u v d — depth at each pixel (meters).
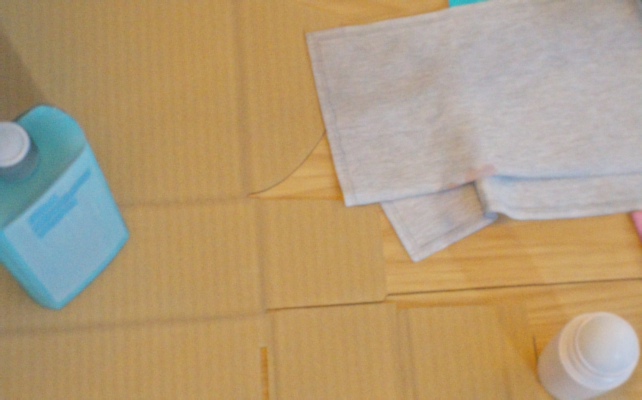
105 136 0.874
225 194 0.861
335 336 0.829
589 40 0.897
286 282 0.840
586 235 0.855
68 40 0.898
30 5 0.907
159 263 0.845
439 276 0.845
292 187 0.866
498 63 0.891
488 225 0.857
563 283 0.848
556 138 0.870
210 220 0.855
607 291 0.842
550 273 0.846
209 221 0.854
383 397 0.816
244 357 0.824
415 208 0.858
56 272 0.778
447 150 0.864
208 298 0.837
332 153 0.871
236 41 0.899
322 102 0.881
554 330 0.833
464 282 0.844
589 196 0.862
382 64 0.894
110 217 0.792
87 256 0.800
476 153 0.853
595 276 0.845
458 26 0.901
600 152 0.866
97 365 0.822
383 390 0.817
